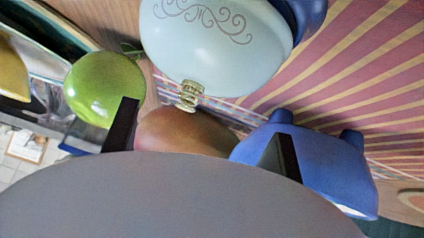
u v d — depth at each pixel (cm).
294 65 18.0
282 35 11.2
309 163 21.3
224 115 36.4
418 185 36.4
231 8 10.0
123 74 22.5
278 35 11.1
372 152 29.4
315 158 21.5
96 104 21.8
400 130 21.9
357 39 13.7
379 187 46.2
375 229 268.8
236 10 10.1
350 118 23.1
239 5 10.1
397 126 21.5
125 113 6.9
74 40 28.0
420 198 40.6
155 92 38.9
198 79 11.9
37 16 25.2
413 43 12.8
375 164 33.2
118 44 26.4
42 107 247.1
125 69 22.8
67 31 26.3
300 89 21.1
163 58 11.6
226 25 10.1
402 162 29.0
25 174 238.2
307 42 15.2
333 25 13.3
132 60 24.3
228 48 10.4
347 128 25.5
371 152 29.5
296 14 11.3
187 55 10.8
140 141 34.4
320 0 11.4
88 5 21.0
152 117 34.7
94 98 21.7
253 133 26.1
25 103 245.9
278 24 10.8
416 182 35.4
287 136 8.0
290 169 7.1
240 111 32.2
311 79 19.0
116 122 6.6
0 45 30.1
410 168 30.0
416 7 11.0
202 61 10.8
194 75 11.6
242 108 30.8
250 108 29.8
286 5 11.3
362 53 14.6
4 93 37.7
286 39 11.5
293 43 13.3
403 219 73.4
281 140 7.8
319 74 18.1
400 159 28.4
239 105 30.1
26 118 185.3
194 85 12.1
